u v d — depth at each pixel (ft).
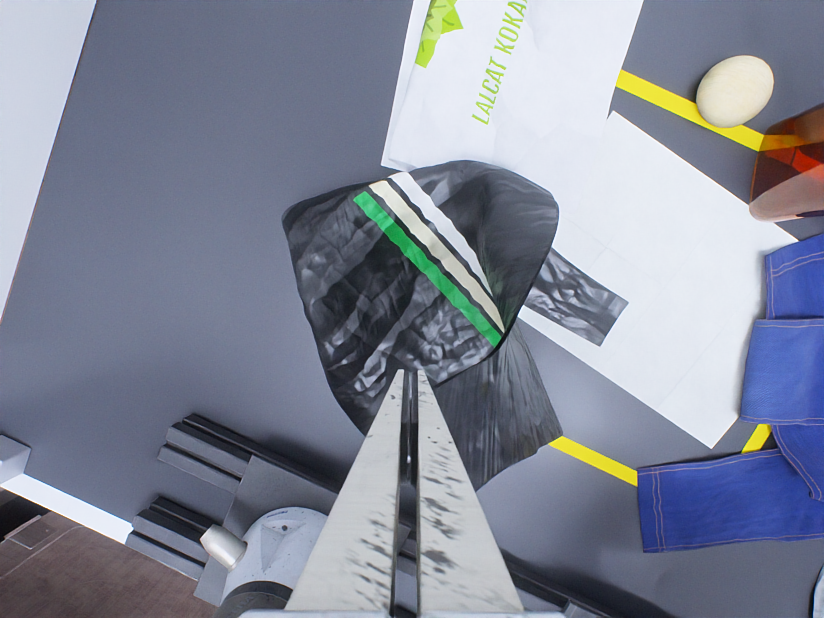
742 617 1.580
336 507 0.273
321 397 1.562
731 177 1.374
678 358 1.462
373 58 1.391
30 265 1.561
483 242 1.231
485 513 1.586
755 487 1.500
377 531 0.255
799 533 1.508
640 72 1.348
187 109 1.450
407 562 1.487
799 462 1.395
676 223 1.402
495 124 1.368
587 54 1.330
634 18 1.303
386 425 0.369
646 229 1.410
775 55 1.319
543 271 1.443
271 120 1.438
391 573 0.235
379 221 1.336
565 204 1.403
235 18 1.400
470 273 1.450
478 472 0.668
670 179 1.385
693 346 1.453
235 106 1.439
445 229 1.411
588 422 1.514
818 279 1.386
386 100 1.406
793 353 1.356
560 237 1.431
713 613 1.585
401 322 1.456
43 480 1.680
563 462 1.540
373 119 1.417
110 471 1.657
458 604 0.211
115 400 1.614
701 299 1.430
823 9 1.294
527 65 1.352
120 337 1.578
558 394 1.507
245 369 1.565
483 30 1.277
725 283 1.419
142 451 1.636
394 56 1.386
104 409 1.622
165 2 1.406
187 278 1.531
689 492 1.503
